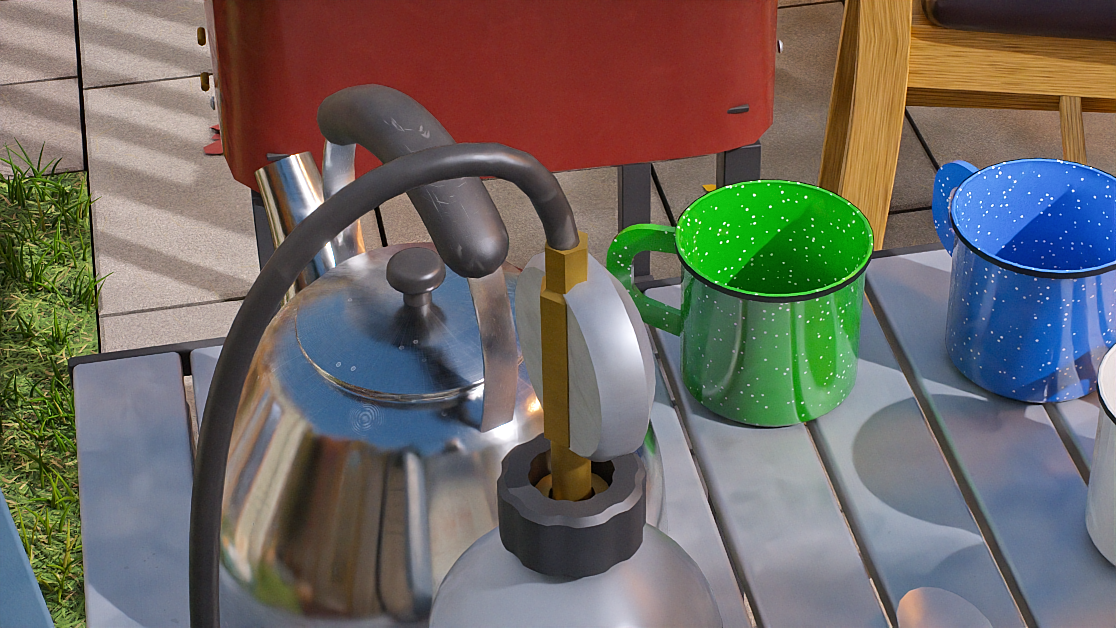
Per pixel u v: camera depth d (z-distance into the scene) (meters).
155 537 1.048
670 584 0.781
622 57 1.566
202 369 1.139
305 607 0.938
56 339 2.456
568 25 1.545
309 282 1.027
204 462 0.730
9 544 0.521
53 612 2.150
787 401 1.084
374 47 1.533
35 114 2.785
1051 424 1.097
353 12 1.515
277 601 0.945
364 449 0.920
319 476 0.928
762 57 1.600
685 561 0.798
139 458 1.089
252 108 1.556
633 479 0.757
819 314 1.058
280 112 1.555
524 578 0.768
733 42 1.577
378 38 1.529
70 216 2.629
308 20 1.514
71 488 2.279
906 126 2.730
